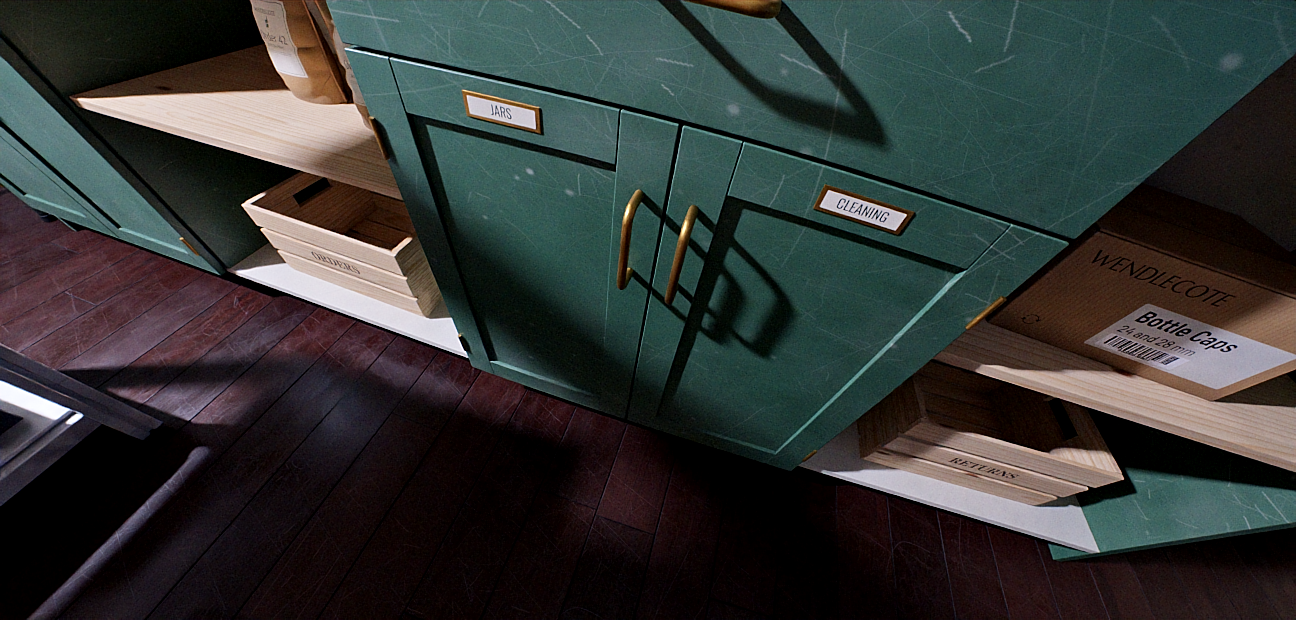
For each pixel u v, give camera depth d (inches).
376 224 40.20
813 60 10.39
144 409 28.59
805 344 19.32
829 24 9.68
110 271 36.39
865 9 9.24
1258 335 15.54
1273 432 17.79
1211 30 7.63
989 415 35.32
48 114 22.35
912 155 11.42
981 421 34.72
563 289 21.37
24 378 20.11
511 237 19.45
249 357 32.93
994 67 9.30
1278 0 7.03
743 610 26.42
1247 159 20.08
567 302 22.13
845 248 14.77
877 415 30.38
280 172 35.82
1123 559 32.21
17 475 20.66
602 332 23.34
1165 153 9.43
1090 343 18.66
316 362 33.70
